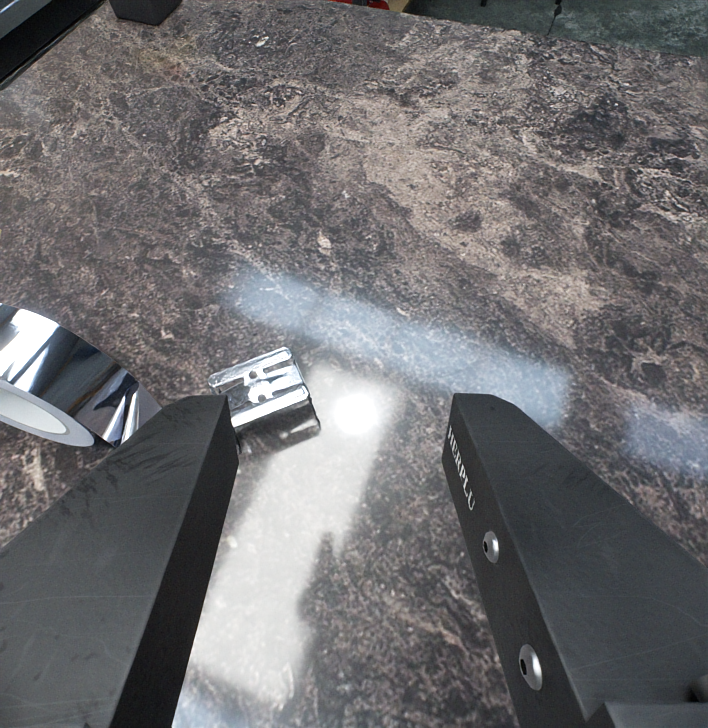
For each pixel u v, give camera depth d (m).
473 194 0.425
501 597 0.081
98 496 0.082
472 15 2.127
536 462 0.092
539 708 0.066
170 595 0.072
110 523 0.077
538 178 0.432
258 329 0.362
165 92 0.513
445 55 0.531
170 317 0.370
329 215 0.417
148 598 0.066
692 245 0.389
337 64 0.529
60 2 0.750
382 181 0.436
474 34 0.550
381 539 0.287
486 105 0.486
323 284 0.381
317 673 0.255
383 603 0.270
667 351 0.343
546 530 0.077
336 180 0.439
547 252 0.390
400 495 0.299
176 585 0.074
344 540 0.287
